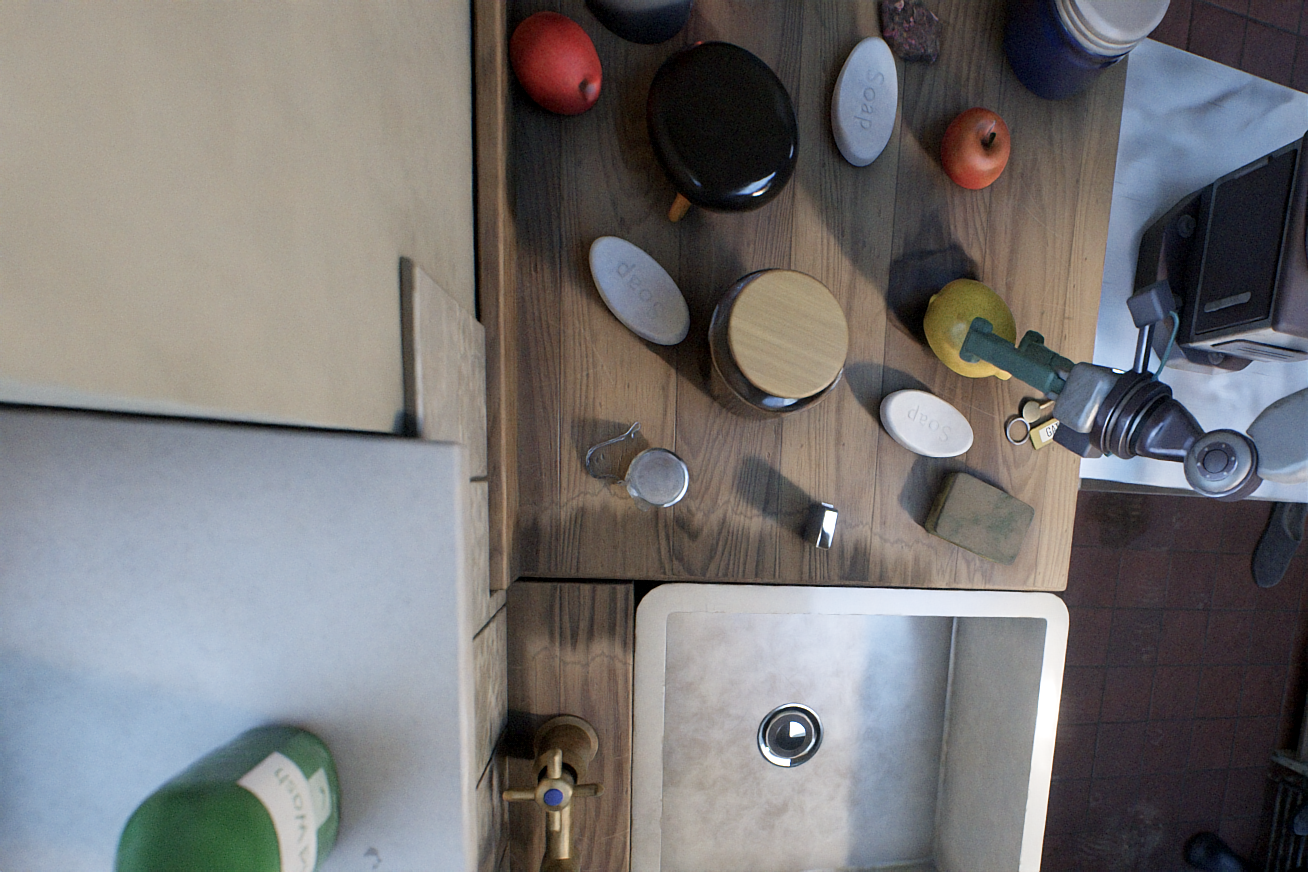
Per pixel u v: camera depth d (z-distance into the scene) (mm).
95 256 155
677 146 545
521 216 575
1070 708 1919
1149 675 1981
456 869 388
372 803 370
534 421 604
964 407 720
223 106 202
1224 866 2107
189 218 188
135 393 169
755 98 555
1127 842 2064
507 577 559
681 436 643
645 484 640
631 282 586
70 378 149
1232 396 1036
